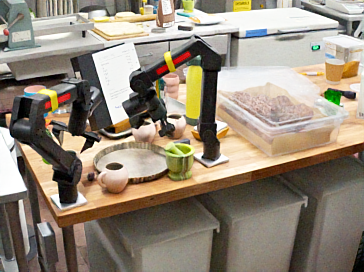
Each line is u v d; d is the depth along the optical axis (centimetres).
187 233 198.1
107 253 223.5
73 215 168.5
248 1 598.4
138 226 201.9
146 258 193.8
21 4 327.1
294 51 423.5
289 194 223.0
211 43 385.2
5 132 273.2
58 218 166.5
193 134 215.3
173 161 183.9
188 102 224.9
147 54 366.7
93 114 212.9
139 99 187.2
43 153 154.9
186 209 212.8
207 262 209.1
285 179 245.5
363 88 231.1
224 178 189.7
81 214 169.6
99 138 177.2
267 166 196.7
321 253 239.0
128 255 196.5
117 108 221.9
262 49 409.2
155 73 182.2
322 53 437.0
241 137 218.5
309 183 228.5
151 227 201.4
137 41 359.0
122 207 175.5
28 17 332.3
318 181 232.6
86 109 168.9
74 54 351.2
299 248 246.2
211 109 190.0
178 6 608.9
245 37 400.1
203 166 196.4
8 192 180.2
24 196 183.0
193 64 218.1
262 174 196.9
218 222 202.4
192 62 217.9
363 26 262.5
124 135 217.2
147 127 207.0
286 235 222.7
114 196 177.2
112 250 215.1
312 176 236.6
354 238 247.0
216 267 229.4
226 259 218.7
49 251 176.6
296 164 202.8
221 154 202.3
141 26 384.3
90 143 177.3
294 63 427.9
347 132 223.6
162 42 368.4
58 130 175.5
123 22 383.7
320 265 242.6
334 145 212.3
